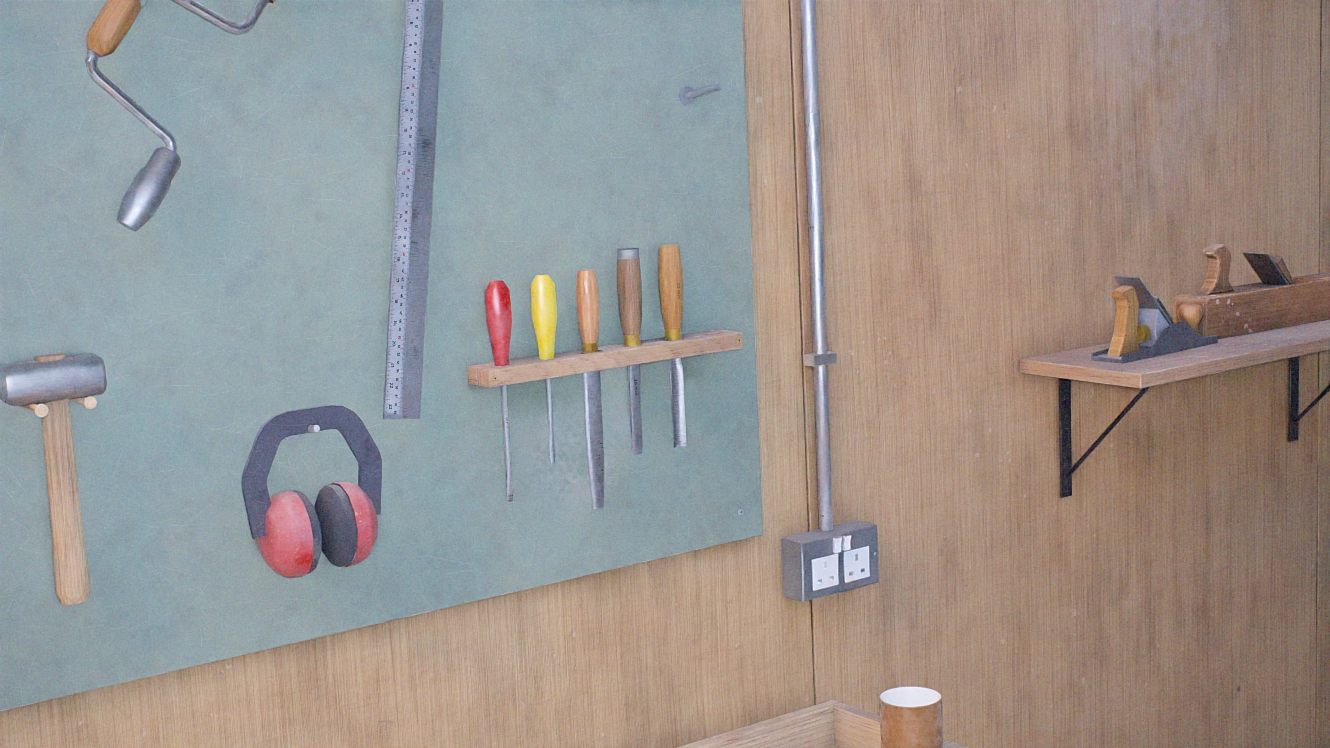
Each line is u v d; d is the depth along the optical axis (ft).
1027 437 9.716
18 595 6.623
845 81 8.741
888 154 8.947
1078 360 9.477
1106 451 10.095
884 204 8.963
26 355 6.555
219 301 6.958
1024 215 9.539
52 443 6.517
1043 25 9.484
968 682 9.636
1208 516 10.673
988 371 9.497
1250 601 10.986
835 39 8.680
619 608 8.269
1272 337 9.924
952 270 9.275
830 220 8.772
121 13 6.483
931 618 9.430
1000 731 9.817
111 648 6.844
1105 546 10.168
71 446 6.559
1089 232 9.842
